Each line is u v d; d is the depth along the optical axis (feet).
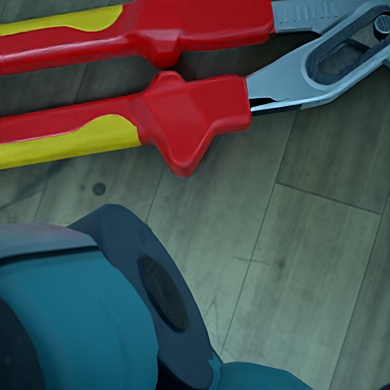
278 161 1.070
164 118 1.004
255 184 1.068
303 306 1.040
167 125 1.002
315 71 1.023
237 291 1.050
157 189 1.078
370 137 1.064
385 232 1.045
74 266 0.233
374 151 1.061
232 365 0.311
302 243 1.052
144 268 0.282
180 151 0.998
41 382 0.181
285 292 1.045
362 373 1.022
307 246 1.051
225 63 1.094
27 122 1.019
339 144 1.066
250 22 1.033
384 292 1.034
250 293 1.048
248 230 1.060
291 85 1.028
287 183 1.064
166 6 1.032
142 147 1.087
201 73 1.095
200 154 1.029
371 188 1.054
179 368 0.267
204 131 1.011
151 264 0.291
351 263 1.043
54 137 1.015
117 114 1.017
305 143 1.070
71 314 0.207
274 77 1.030
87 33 1.034
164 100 1.012
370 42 1.041
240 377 0.302
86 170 1.090
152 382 0.251
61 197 1.087
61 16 1.042
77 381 0.196
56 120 1.019
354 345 1.028
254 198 1.065
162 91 1.013
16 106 1.111
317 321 1.036
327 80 1.020
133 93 1.099
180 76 1.020
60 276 0.219
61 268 0.224
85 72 1.109
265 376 0.304
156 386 0.263
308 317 1.038
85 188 1.086
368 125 1.066
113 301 0.237
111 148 1.045
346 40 1.051
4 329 0.179
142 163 1.084
